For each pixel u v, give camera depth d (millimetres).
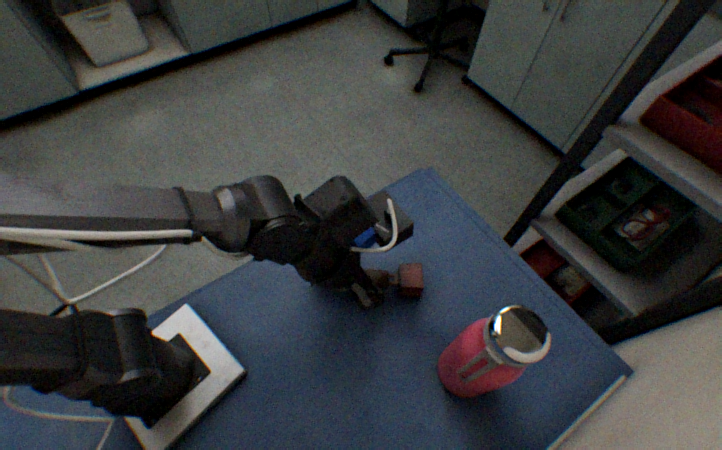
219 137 1968
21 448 457
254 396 491
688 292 544
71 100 2069
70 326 322
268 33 2473
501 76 1895
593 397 495
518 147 1953
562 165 615
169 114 2058
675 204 759
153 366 377
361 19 2593
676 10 395
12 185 196
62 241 201
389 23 2570
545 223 736
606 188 748
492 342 328
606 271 681
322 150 1927
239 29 2234
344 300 563
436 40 2150
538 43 1636
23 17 1655
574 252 702
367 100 2139
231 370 491
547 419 480
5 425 470
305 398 490
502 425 476
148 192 248
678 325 556
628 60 1366
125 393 365
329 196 347
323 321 545
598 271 681
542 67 1675
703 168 478
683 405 347
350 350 524
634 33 1309
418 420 478
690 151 485
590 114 1590
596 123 530
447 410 484
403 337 534
